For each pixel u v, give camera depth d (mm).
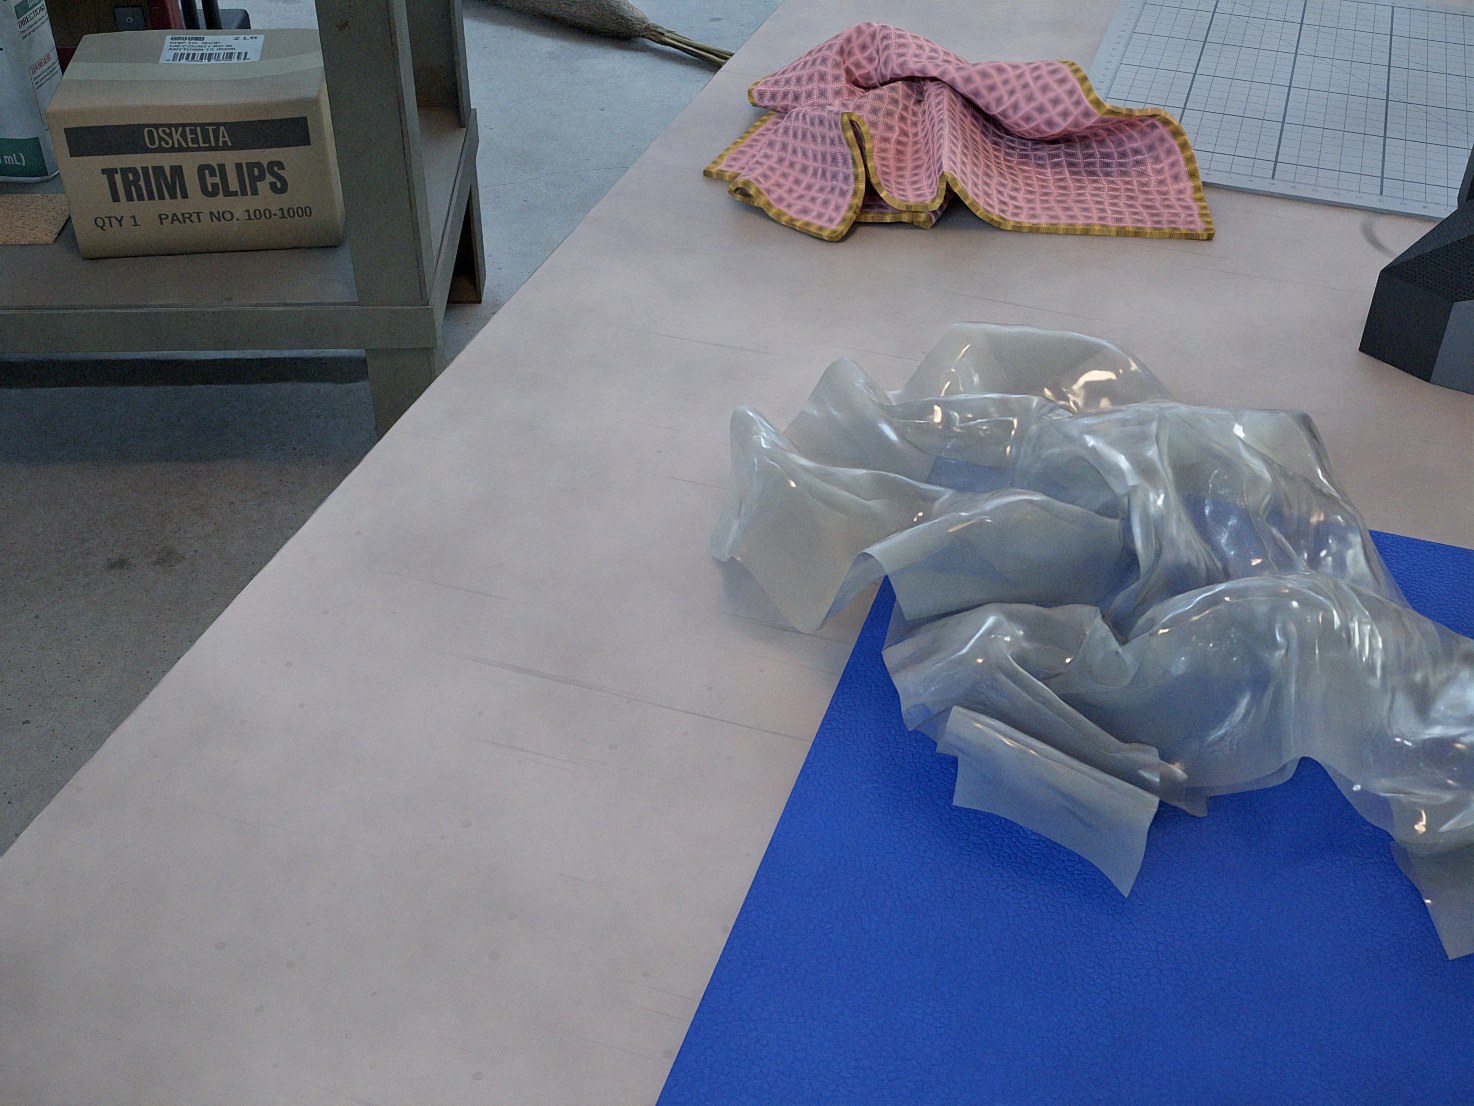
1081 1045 401
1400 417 629
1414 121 845
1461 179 791
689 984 418
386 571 548
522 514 574
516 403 629
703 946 427
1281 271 720
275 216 1846
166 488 1945
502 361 653
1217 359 661
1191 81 882
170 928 430
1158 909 434
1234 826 458
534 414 623
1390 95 872
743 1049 399
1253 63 904
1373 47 926
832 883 440
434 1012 410
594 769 477
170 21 2499
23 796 1553
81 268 1836
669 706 498
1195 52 916
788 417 624
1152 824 458
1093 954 423
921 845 451
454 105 2197
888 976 416
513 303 690
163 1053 399
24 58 1925
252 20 3148
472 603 535
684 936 430
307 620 528
